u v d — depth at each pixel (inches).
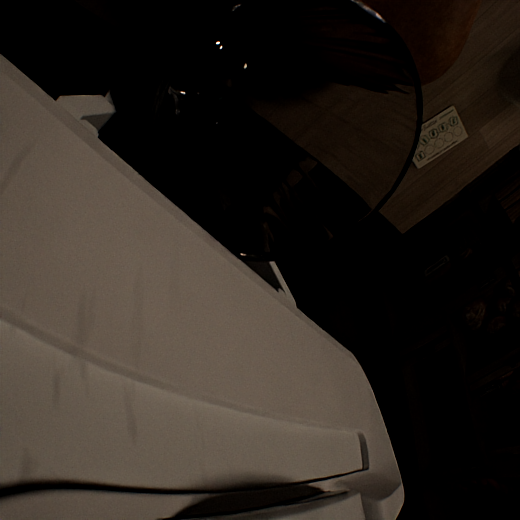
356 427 4.09
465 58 11.30
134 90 22.13
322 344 4.28
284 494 2.02
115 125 3.25
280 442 2.54
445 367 59.39
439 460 51.18
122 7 9.79
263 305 3.22
